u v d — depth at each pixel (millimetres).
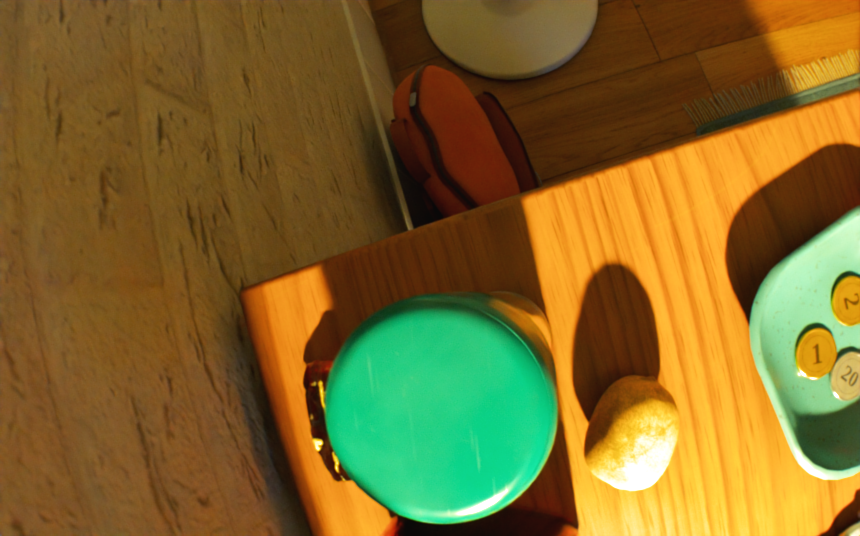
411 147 674
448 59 1127
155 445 211
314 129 561
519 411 98
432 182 704
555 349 257
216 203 328
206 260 299
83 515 159
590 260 256
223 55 393
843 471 196
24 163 182
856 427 209
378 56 1062
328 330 282
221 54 390
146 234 251
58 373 174
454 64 1123
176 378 241
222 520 234
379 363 104
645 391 209
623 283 252
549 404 98
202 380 261
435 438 101
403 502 102
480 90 1108
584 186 258
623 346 250
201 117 339
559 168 1065
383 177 812
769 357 221
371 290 278
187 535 207
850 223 205
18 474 139
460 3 1093
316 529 278
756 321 213
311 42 649
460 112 740
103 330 204
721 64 998
